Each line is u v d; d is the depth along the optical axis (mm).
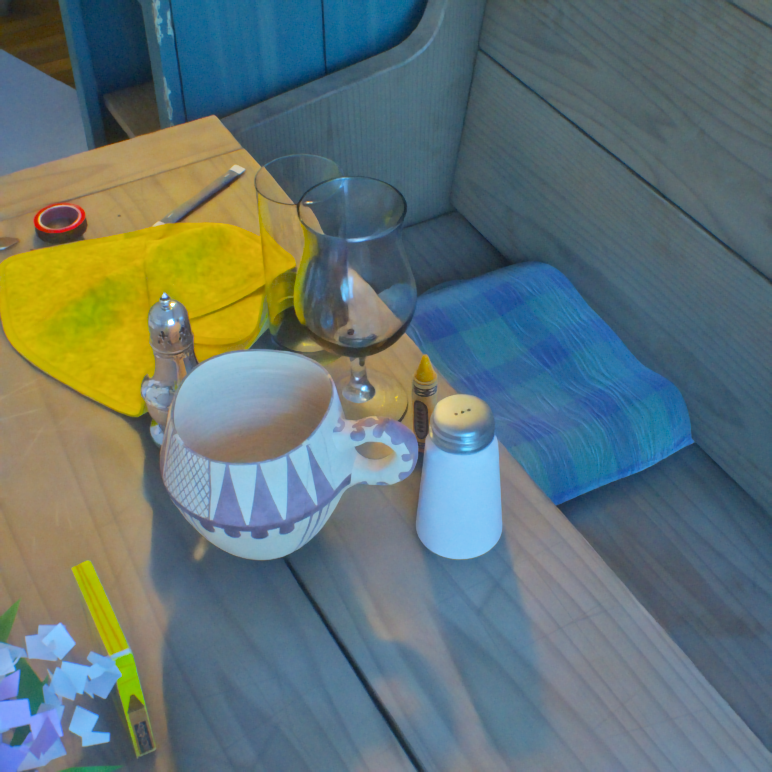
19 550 853
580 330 1384
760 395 1226
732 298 1231
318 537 859
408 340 1004
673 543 1241
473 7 1476
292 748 743
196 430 846
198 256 1054
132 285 1037
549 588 826
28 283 1056
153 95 1867
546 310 1407
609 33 1305
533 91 1443
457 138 1583
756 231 1186
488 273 1465
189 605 818
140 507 880
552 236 1461
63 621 810
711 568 1218
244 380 844
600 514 1269
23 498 887
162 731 752
